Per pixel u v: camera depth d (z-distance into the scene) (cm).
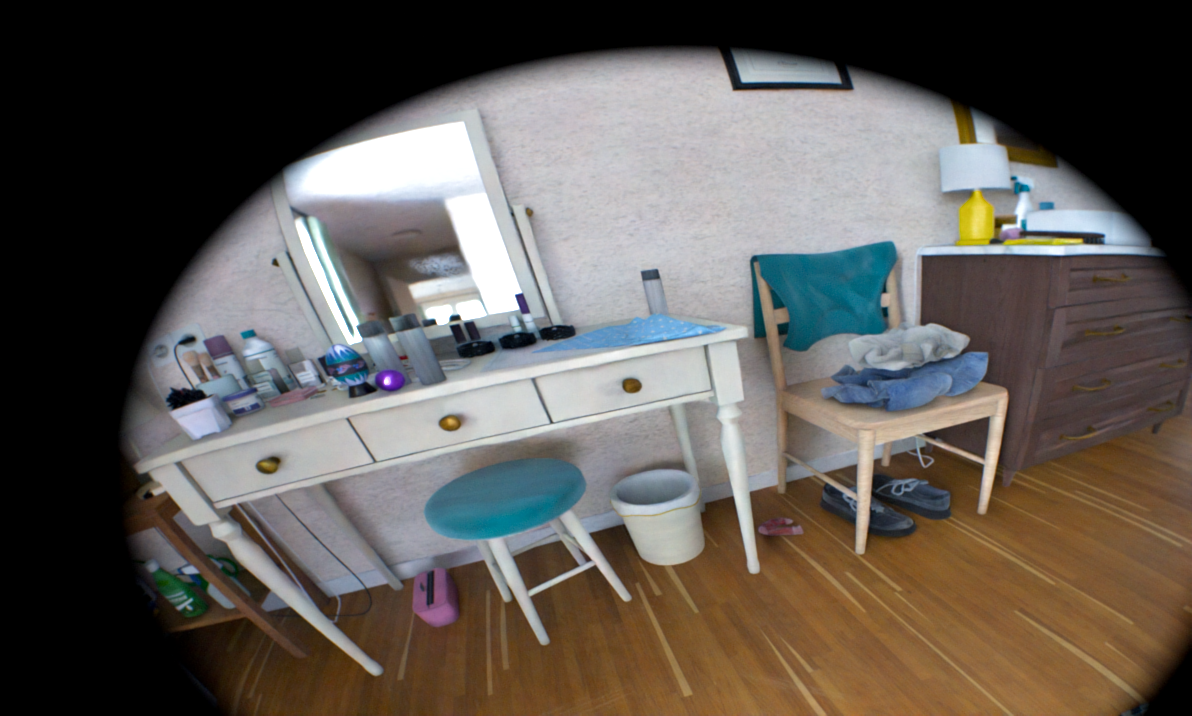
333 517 112.2
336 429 69.4
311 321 87.9
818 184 108.7
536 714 85.8
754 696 83.9
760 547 126.6
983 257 108.8
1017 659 81.1
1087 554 103.5
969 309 120.2
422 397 68.3
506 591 117.1
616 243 104.0
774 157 102.2
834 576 111.8
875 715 76.1
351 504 118.7
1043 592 95.4
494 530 82.5
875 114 101.3
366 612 120.6
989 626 89.8
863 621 97.2
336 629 90.6
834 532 128.3
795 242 115.7
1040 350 106.1
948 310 127.0
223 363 85.4
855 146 105.3
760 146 100.0
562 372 75.5
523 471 99.3
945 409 98.6
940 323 131.8
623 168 95.2
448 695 92.2
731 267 114.8
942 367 104.5
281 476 70.4
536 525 85.2
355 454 72.4
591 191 96.2
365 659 96.3
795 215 111.7
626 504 112.6
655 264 109.2
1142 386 125.2
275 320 90.8
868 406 104.7
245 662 105.7
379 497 120.1
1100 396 120.4
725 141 97.4
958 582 103.2
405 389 69.6
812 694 82.4
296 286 83.5
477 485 95.8
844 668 86.7
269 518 113.4
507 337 95.5
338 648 108.9
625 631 104.4
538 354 80.2
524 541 140.3
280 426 63.8
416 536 129.6
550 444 126.7
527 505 84.8
